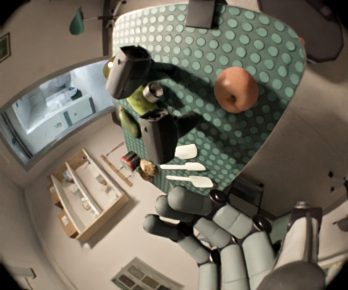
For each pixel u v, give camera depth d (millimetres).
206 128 303
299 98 520
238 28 125
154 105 332
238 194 1355
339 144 323
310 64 314
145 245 964
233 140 272
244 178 1273
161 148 194
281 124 728
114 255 810
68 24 565
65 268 450
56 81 2700
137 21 207
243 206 955
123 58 121
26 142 1382
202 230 63
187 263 853
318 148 529
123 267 725
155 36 220
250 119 219
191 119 261
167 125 189
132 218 1159
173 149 222
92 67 1895
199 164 383
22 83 494
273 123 188
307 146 615
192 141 358
